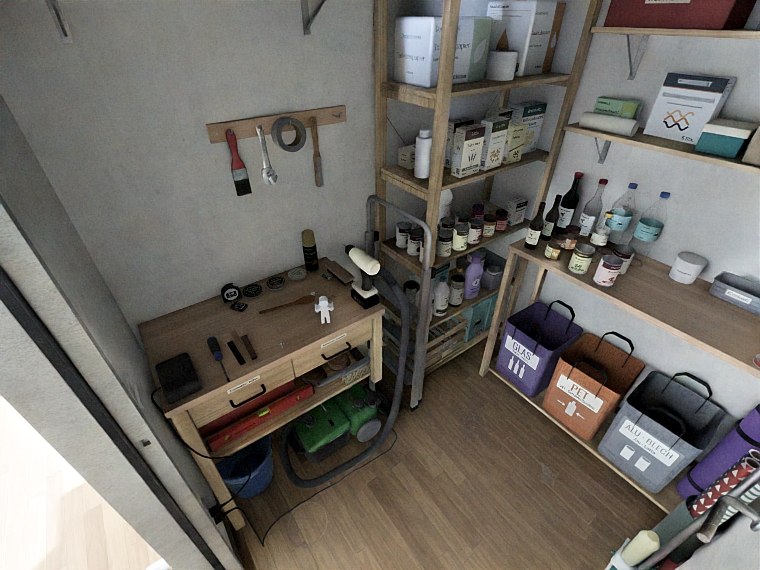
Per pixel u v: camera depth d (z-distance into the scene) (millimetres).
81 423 734
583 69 1615
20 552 1560
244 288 1527
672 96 1329
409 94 1344
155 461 911
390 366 2042
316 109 1377
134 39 1000
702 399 1641
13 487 1773
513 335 2031
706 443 1489
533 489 1766
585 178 1772
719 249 1452
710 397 1668
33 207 744
